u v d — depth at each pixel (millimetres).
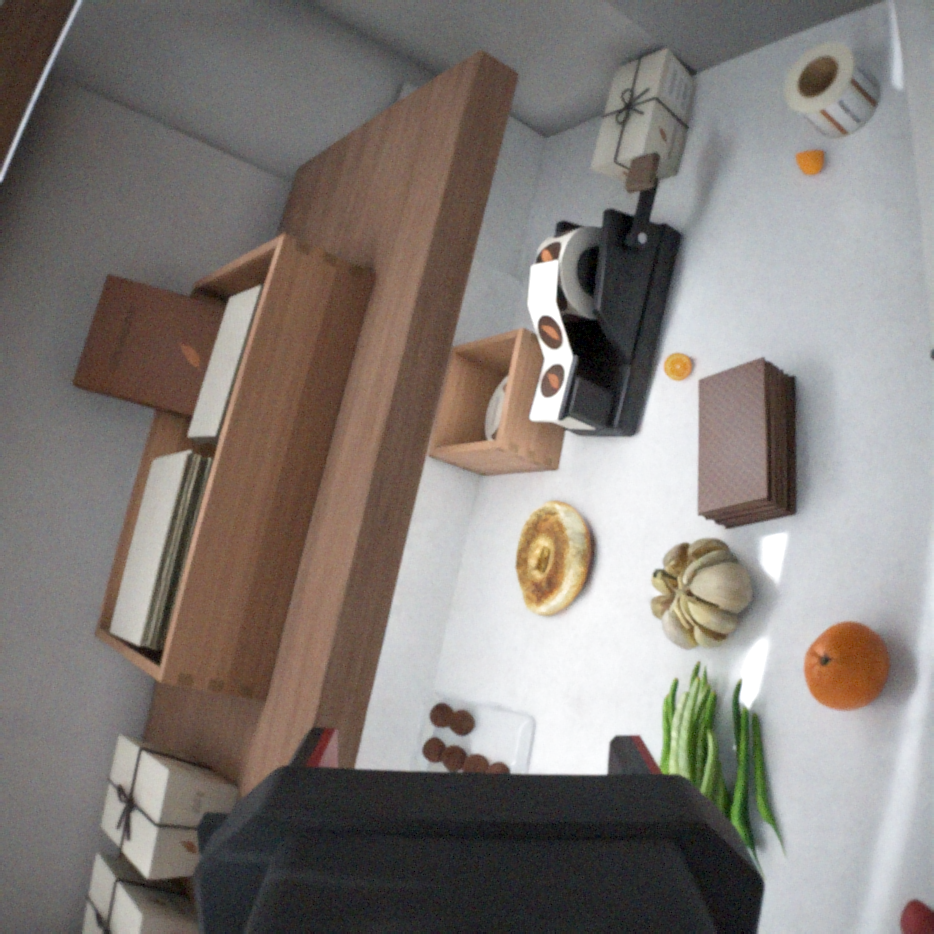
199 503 636
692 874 167
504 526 967
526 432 899
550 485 926
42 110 756
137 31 827
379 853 168
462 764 886
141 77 832
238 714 653
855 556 633
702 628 684
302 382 641
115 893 608
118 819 638
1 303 739
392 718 952
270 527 627
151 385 749
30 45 462
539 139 1117
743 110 853
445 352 631
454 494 1006
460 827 176
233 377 645
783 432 694
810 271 737
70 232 776
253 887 177
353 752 581
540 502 931
